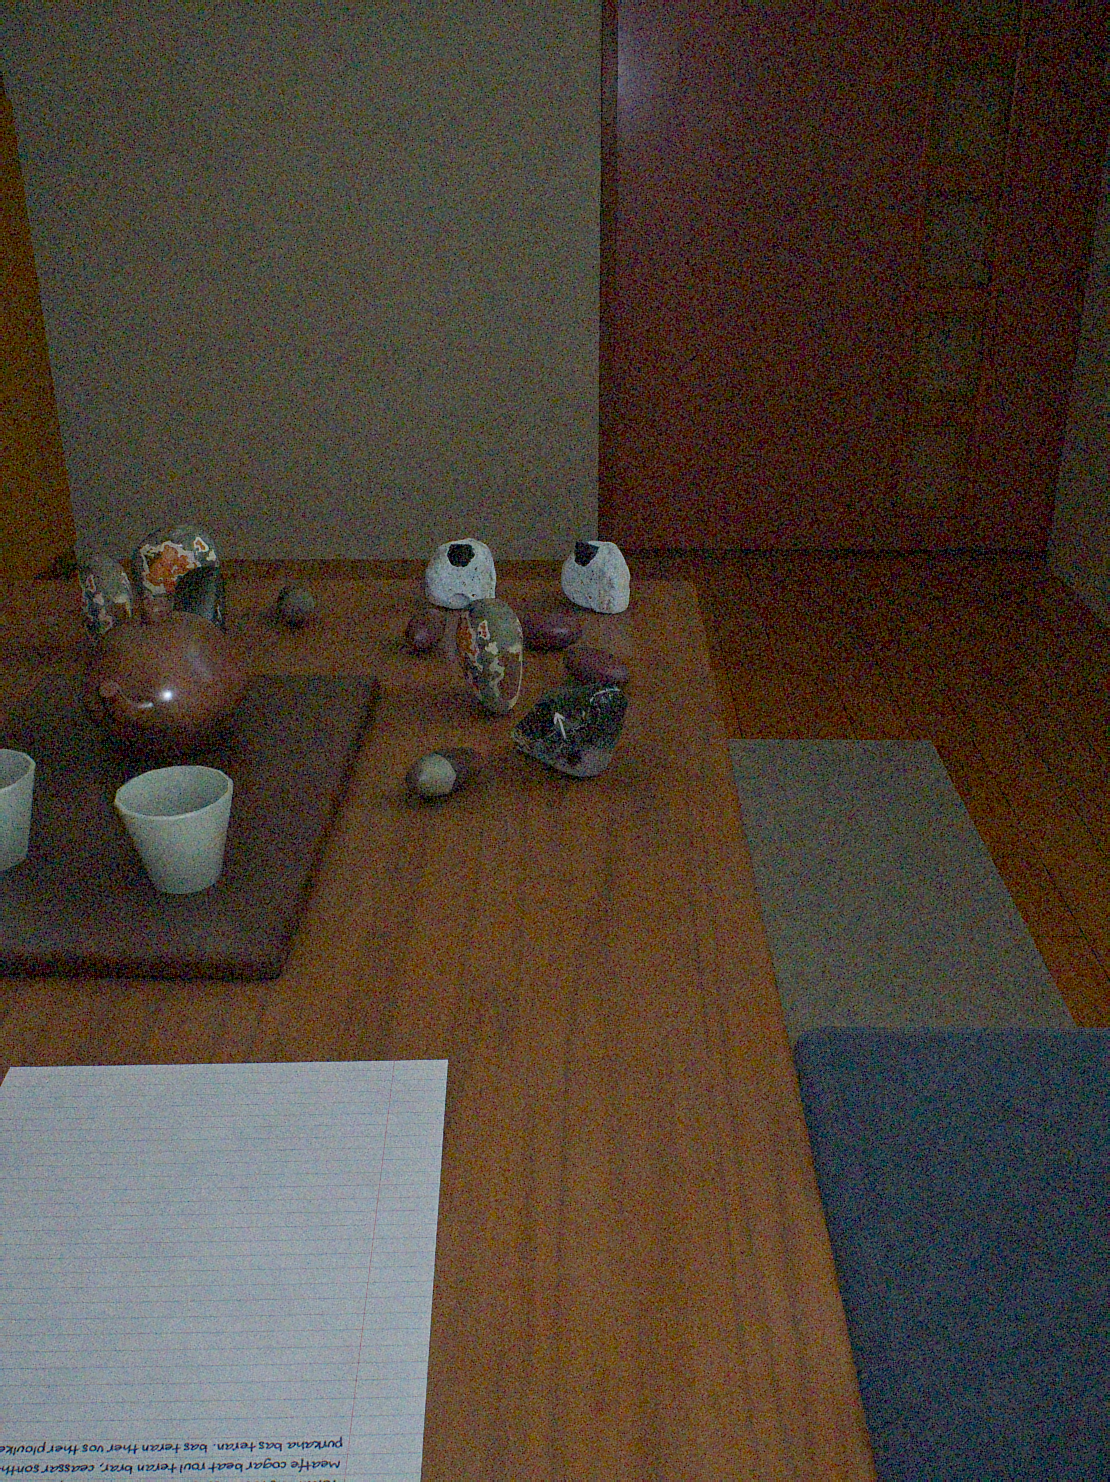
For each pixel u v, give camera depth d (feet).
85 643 3.803
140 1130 2.030
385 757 3.153
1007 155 7.375
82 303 7.674
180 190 7.407
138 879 2.573
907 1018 4.173
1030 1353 2.799
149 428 7.971
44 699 3.328
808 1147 2.005
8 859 2.601
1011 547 8.325
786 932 4.599
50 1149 1.993
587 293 7.597
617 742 3.019
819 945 4.529
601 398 7.827
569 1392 1.620
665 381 7.946
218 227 7.486
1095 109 7.273
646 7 7.117
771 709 6.289
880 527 8.291
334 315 7.676
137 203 7.440
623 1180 1.936
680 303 7.757
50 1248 1.821
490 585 4.018
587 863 2.723
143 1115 2.059
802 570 8.063
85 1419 1.584
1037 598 7.619
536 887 2.643
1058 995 4.271
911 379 7.968
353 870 2.702
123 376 7.845
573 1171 1.953
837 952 4.492
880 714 6.234
